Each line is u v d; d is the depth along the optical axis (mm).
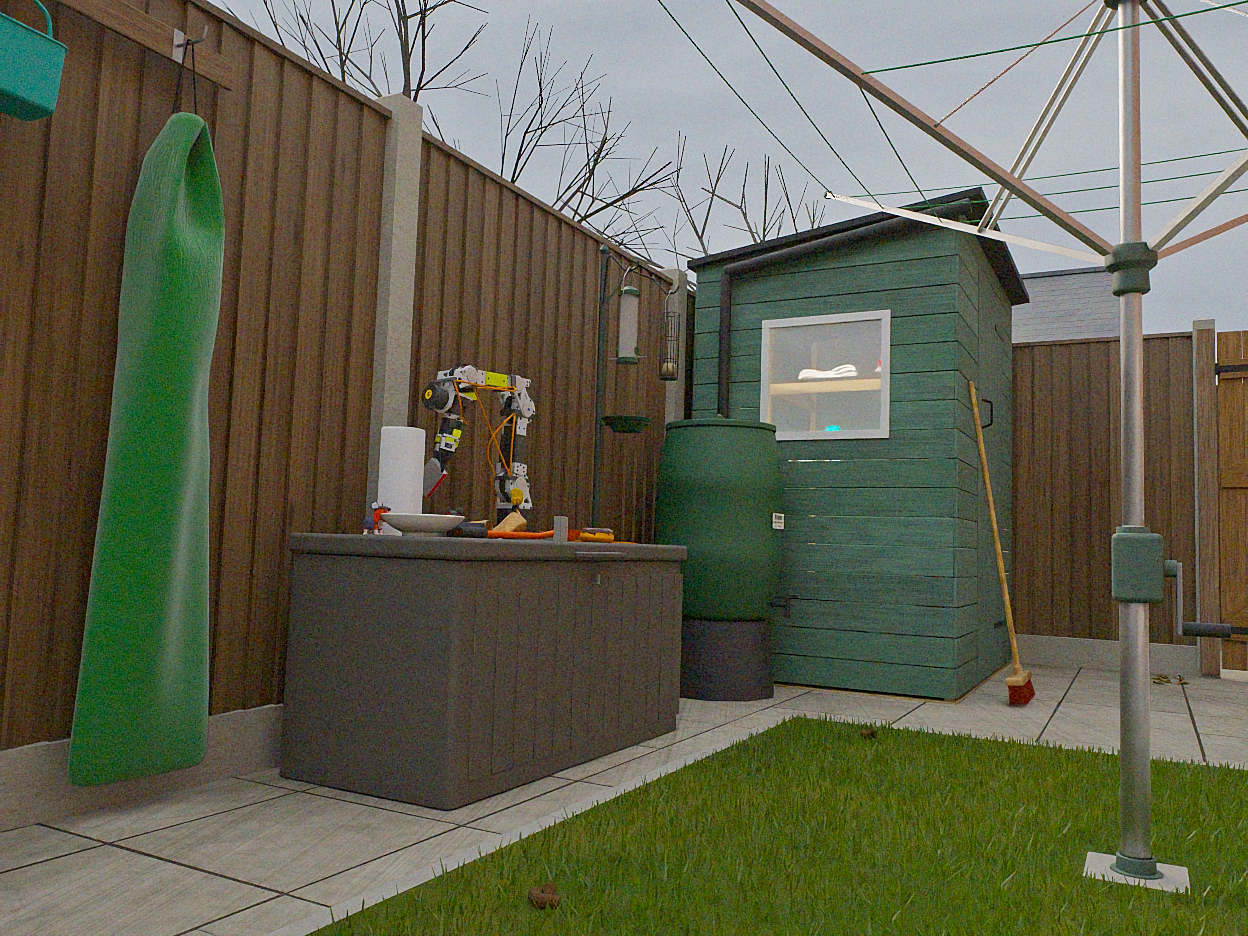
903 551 3881
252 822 1920
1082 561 5240
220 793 2124
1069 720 3455
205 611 2090
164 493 1939
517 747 2252
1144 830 1772
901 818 2096
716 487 3678
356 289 2646
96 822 1885
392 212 2736
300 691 2267
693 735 2963
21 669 1851
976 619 4199
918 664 3816
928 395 3886
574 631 2485
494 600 2183
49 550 1906
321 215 2545
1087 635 5201
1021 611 5361
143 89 2085
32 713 1873
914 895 1629
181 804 2028
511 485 2827
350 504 2624
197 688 2061
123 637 1901
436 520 2223
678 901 1565
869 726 3201
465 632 2088
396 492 2445
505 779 2214
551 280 3527
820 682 3997
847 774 2466
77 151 1962
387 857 1738
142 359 1939
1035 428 5404
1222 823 2145
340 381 2603
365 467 2688
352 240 2651
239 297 2300
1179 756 2875
